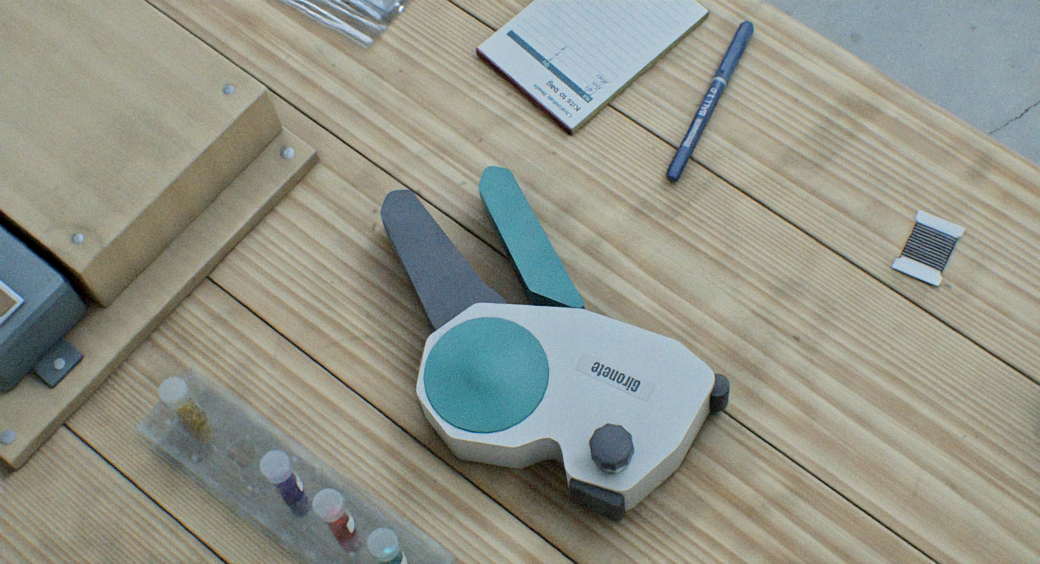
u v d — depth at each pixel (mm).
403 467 1098
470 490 1087
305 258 1174
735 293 1134
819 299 1126
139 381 1142
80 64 1176
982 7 2164
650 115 1202
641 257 1152
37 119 1158
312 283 1164
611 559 1059
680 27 1223
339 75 1240
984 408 1083
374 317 1149
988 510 1052
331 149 1212
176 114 1150
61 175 1136
